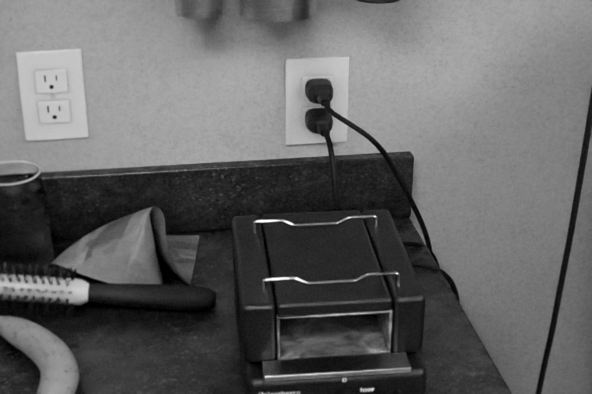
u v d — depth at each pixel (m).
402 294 0.864
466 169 1.259
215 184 1.181
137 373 0.937
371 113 1.200
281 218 0.990
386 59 1.173
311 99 1.141
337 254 0.927
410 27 1.161
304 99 1.170
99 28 1.091
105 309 1.039
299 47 1.146
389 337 0.876
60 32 1.084
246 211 1.204
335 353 0.878
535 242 1.329
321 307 0.850
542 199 1.301
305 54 1.151
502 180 1.276
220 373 0.942
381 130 1.212
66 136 1.133
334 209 1.226
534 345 1.409
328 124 1.150
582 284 1.377
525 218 1.309
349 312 0.858
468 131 1.236
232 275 1.113
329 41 1.150
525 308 1.375
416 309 0.865
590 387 1.469
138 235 1.047
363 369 0.858
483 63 1.199
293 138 1.189
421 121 1.217
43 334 0.934
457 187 1.268
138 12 1.092
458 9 1.163
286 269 0.899
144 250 1.051
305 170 1.195
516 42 1.195
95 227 1.175
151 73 1.125
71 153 1.149
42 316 1.021
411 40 1.169
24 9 1.064
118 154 1.161
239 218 0.988
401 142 1.225
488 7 1.169
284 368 0.857
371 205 1.233
